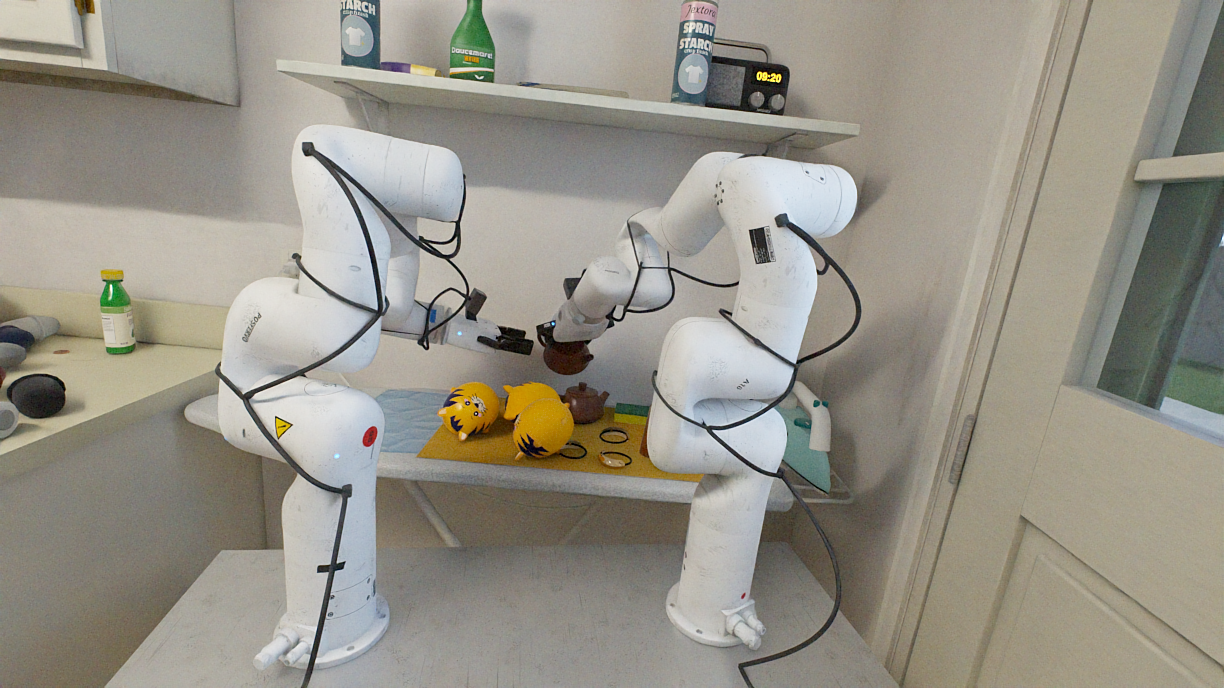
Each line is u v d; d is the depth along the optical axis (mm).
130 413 922
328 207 547
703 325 613
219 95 1067
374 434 597
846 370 1173
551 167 1165
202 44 1013
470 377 1276
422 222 1190
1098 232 601
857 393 1114
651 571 838
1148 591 512
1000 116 749
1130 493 538
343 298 553
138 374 1046
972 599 739
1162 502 508
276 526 1365
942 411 820
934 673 801
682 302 1239
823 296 1239
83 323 1216
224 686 579
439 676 618
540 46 1108
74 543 853
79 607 873
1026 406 678
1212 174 500
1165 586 498
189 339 1227
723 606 706
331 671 610
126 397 940
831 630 754
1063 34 673
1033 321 680
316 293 553
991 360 747
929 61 966
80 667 885
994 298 748
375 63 960
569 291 1049
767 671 673
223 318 1217
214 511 1169
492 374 1275
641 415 1139
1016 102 727
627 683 635
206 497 1140
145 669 589
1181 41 545
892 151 1066
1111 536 553
